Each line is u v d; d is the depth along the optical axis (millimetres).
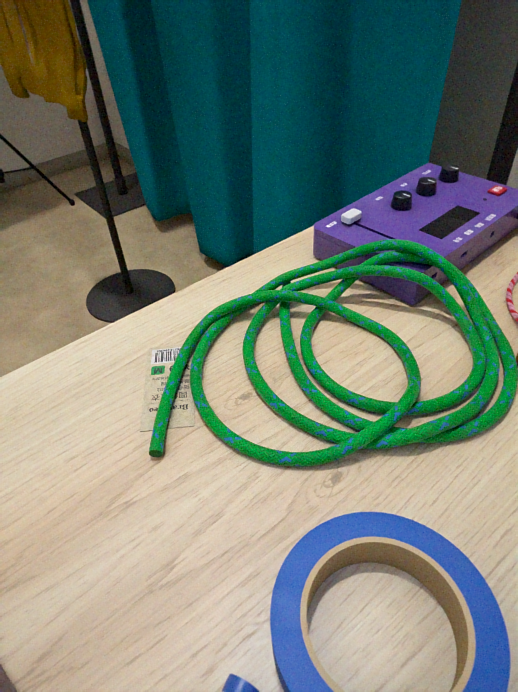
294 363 394
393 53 1011
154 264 1931
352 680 242
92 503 323
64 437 365
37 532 310
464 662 227
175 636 261
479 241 486
